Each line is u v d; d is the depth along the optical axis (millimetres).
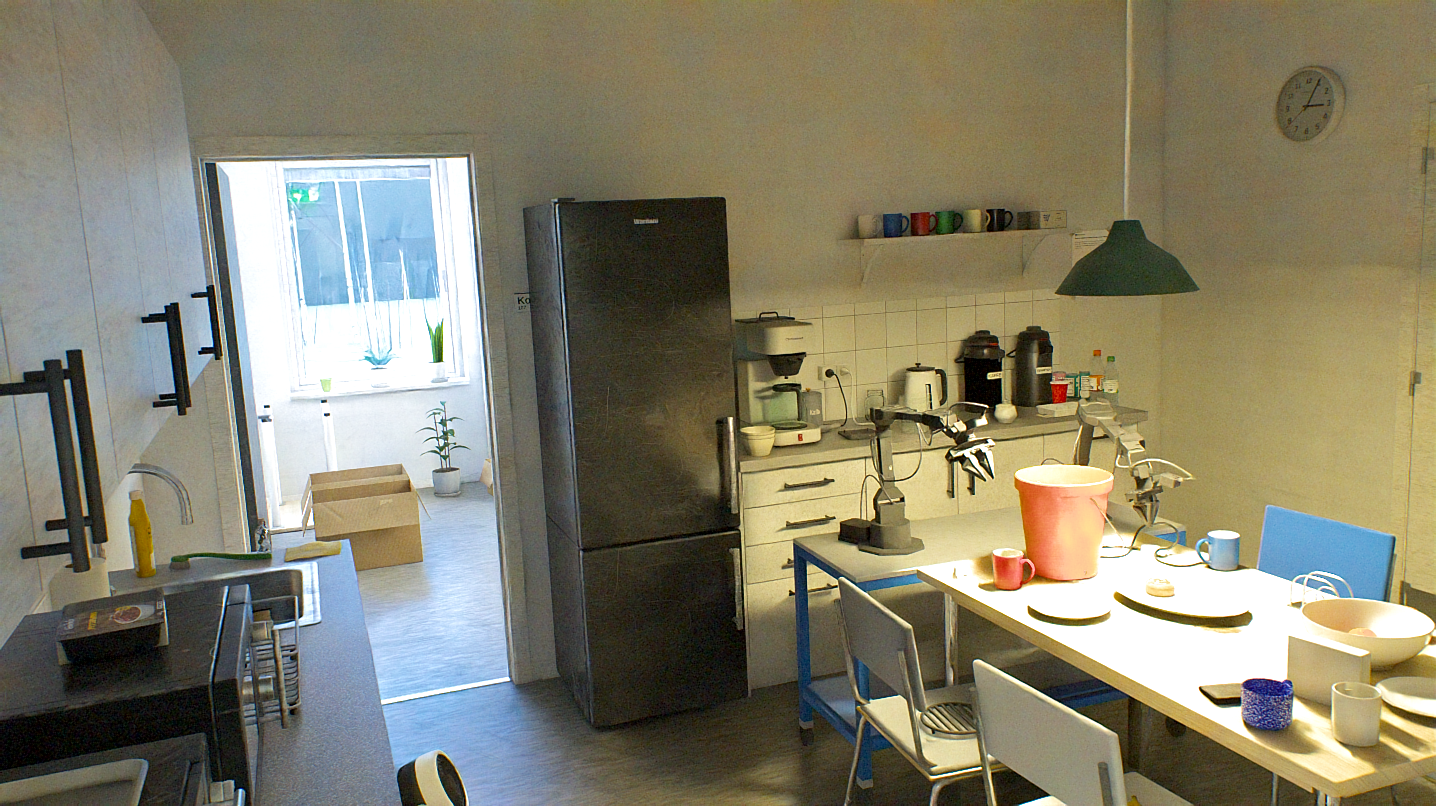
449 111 4064
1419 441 4161
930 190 4806
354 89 3942
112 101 1637
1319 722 2186
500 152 4146
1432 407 4100
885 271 4780
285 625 2503
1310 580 3317
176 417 3878
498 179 4156
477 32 4063
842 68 4587
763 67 4466
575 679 4122
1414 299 4123
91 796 1209
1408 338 4160
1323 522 3288
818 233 4646
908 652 2590
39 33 1168
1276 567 3423
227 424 3927
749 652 4186
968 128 4831
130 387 1504
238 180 7382
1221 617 2710
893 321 4819
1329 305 4471
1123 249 2810
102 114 1528
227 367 3971
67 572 2164
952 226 4688
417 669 4637
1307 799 3320
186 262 2503
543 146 4199
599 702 3896
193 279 2632
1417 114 4045
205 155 3795
